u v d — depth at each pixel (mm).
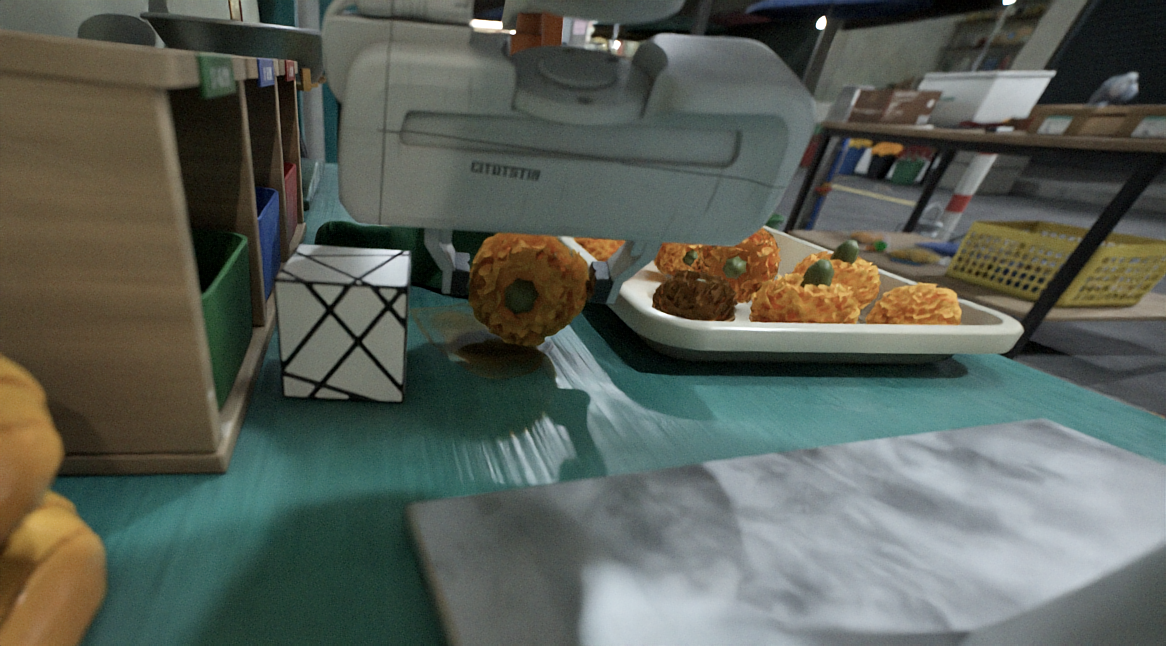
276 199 361
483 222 266
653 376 312
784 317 339
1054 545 195
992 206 5875
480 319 327
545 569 169
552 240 301
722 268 397
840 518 199
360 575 176
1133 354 2501
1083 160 2139
